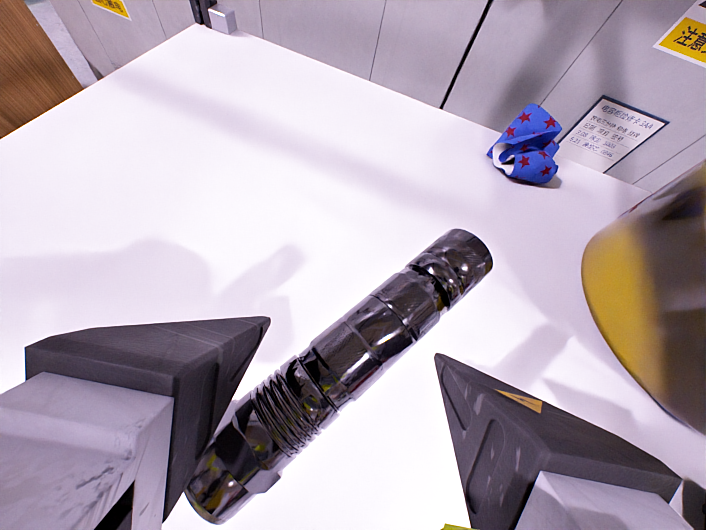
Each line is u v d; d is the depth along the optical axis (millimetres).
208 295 250
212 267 262
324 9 694
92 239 255
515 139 372
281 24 759
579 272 338
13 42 1003
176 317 236
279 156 344
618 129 662
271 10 741
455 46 655
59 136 302
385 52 719
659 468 51
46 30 1610
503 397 71
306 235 297
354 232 309
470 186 378
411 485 209
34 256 240
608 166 734
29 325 216
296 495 195
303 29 748
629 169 723
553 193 401
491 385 80
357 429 220
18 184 268
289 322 251
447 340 268
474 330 278
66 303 227
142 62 382
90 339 52
